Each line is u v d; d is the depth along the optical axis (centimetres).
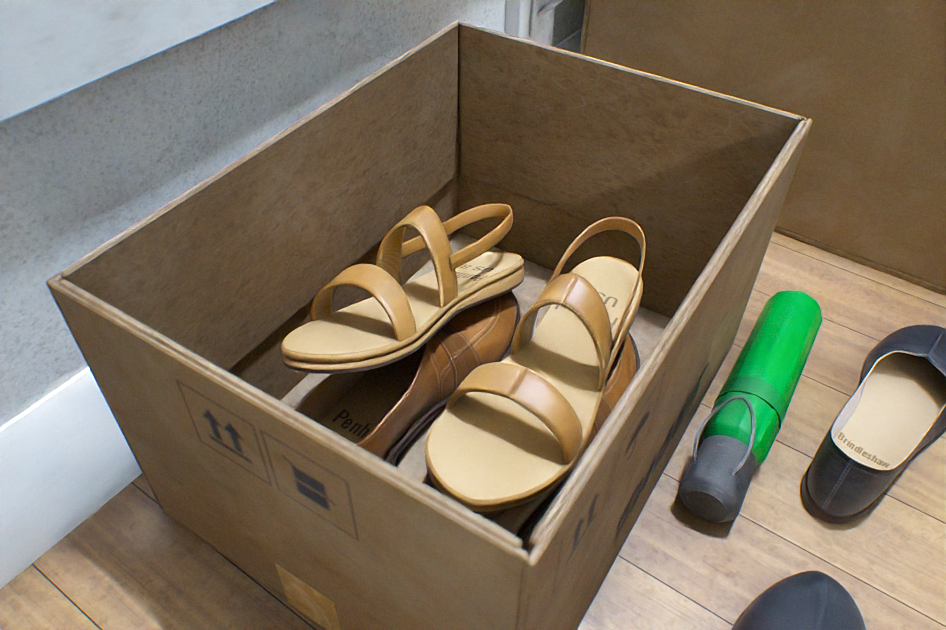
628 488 45.0
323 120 54.3
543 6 78.3
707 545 55.4
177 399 40.3
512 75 64.5
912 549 55.3
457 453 49.1
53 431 51.1
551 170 68.2
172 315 49.0
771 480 59.4
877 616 51.7
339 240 61.7
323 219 58.8
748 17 70.7
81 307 40.0
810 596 49.7
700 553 54.9
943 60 63.4
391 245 61.4
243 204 50.6
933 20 62.2
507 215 67.6
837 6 65.8
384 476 32.1
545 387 48.3
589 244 71.4
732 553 54.9
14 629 50.7
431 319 56.5
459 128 71.7
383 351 51.4
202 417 39.8
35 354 48.8
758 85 73.8
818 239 79.3
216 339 53.5
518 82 64.6
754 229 48.9
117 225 49.9
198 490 48.2
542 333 56.9
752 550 55.1
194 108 51.0
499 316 66.4
